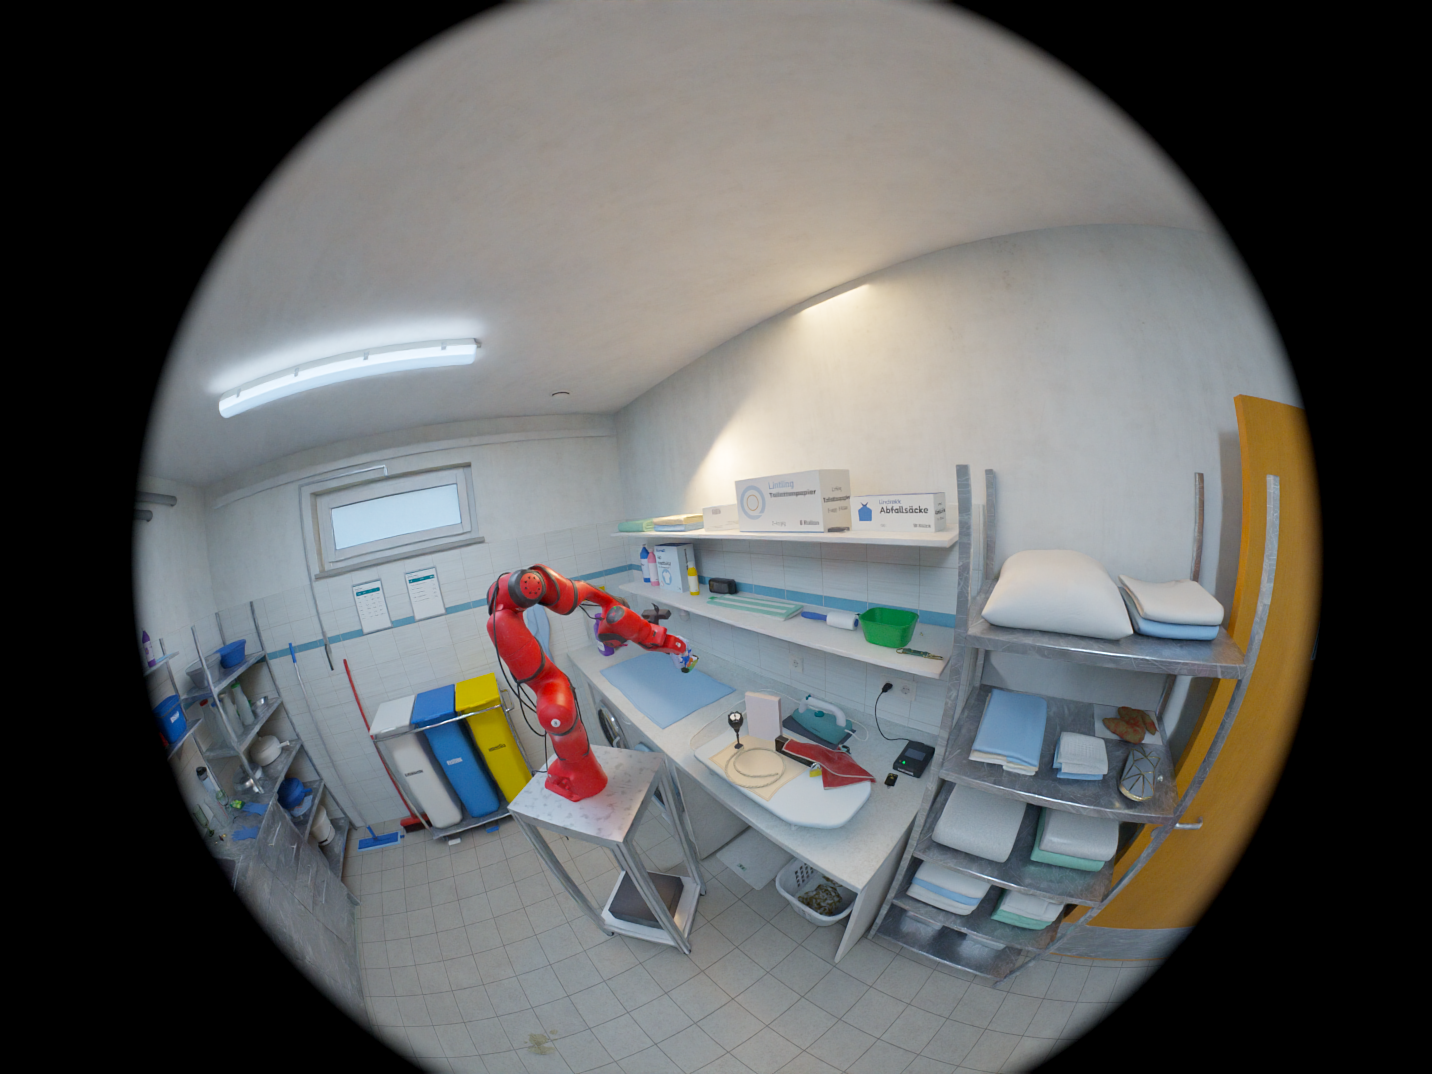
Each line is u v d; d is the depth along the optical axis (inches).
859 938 33.68
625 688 70.62
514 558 82.04
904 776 37.26
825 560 52.16
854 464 45.52
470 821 57.36
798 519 42.56
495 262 23.59
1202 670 7.00
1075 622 16.82
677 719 58.30
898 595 43.82
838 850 28.53
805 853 29.01
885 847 27.32
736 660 74.24
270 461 32.09
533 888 45.71
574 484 92.17
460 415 65.26
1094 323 17.29
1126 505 20.02
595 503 96.83
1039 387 25.01
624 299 38.98
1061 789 16.51
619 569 102.86
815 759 37.75
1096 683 23.84
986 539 33.80
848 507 44.28
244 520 27.13
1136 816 9.02
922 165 14.64
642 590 78.36
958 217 20.49
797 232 27.84
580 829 29.07
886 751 42.96
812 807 32.34
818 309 43.01
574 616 94.00
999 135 7.37
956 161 12.68
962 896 23.18
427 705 57.48
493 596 31.79
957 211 19.58
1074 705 25.14
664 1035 17.38
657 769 39.72
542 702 30.88
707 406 65.91
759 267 35.06
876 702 44.23
